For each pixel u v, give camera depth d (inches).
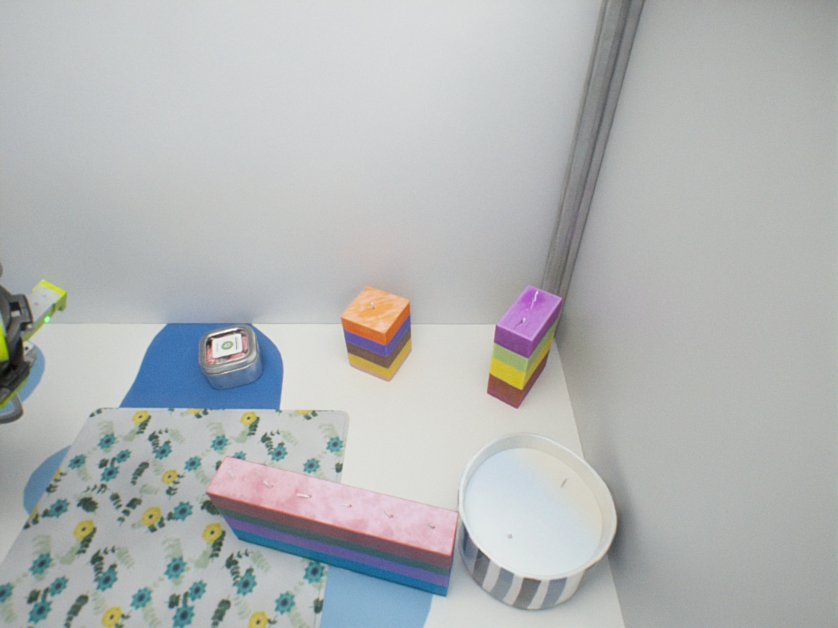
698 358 13.67
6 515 22.96
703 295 13.42
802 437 9.82
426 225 25.62
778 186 10.51
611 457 20.31
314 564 20.84
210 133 22.47
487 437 24.99
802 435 9.82
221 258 27.74
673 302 15.09
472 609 19.49
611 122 20.26
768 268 10.82
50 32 19.69
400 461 24.21
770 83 10.76
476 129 21.86
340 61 20.05
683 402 14.48
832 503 9.08
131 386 28.20
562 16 18.61
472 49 19.54
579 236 24.34
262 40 19.60
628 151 18.59
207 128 22.31
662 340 15.81
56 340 31.08
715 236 12.85
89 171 24.11
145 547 21.60
